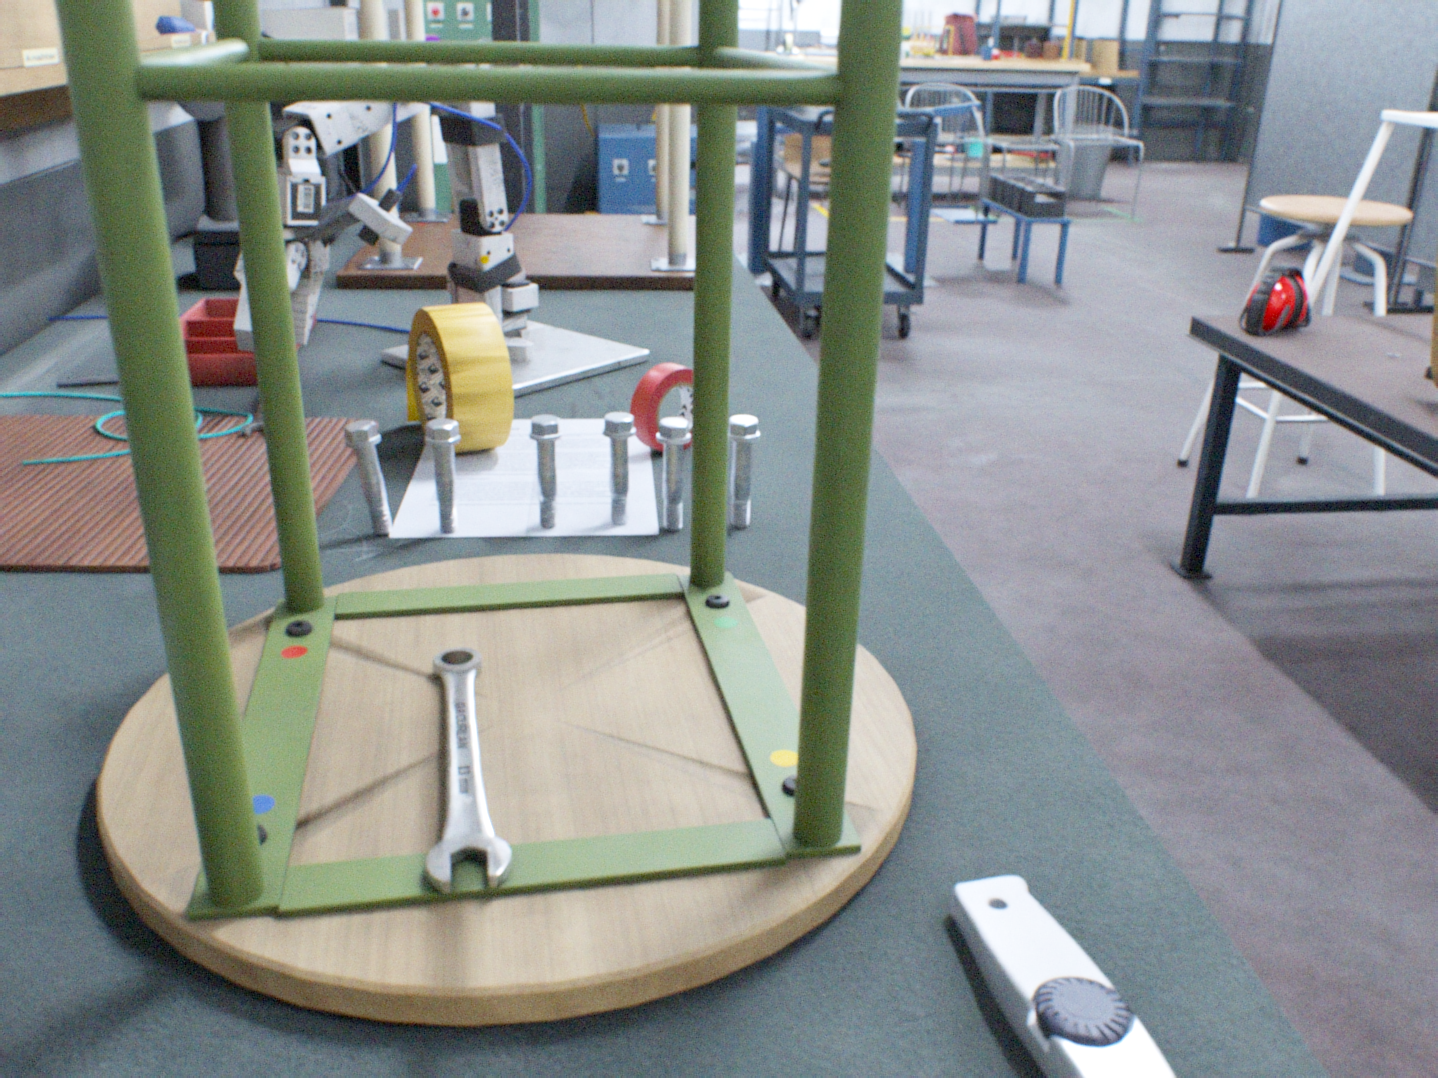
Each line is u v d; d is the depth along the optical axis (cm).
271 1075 38.9
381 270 144.7
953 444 367.1
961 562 288.8
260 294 56.9
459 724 53.3
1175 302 557.6
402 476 87.9
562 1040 40.6
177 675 39.2
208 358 105.7
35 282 124.4
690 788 50.7
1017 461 354.6
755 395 108.2
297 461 60.4
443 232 169.1
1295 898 181.1
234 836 41.7
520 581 68.4
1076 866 49.5
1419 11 530.0
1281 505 281.2
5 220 117.9
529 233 169.9
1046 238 707.0
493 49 55.1
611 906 44.0
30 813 51.0
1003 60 801.9
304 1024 40.9
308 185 94.7
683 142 144.3
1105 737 220.4
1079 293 570.0
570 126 516.7
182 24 148.2
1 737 56.1
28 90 92.9
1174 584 280.5
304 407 102.1
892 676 63.3
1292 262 658.2
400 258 147.6
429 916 43.3
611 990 41.1
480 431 88.6
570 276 145.0
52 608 67.9
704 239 60.0
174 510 36.9
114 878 47.4
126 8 32.0
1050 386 426.7
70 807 51.4
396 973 40.7
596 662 60.2
